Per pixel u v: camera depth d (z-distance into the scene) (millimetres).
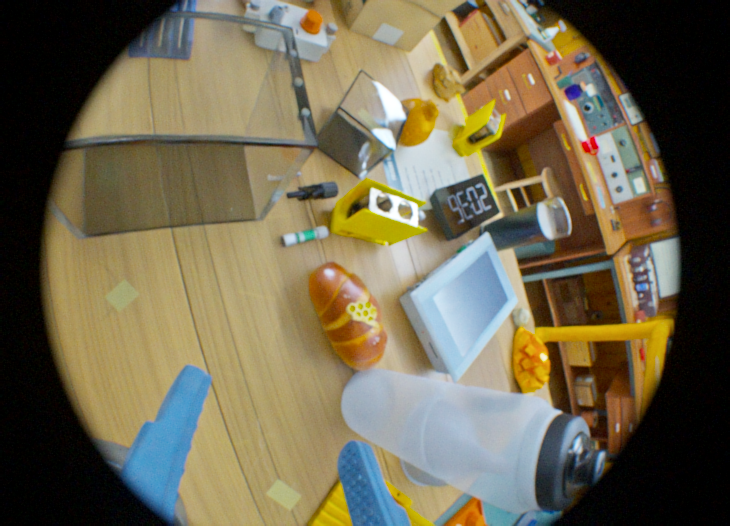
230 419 244
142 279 228
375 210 283
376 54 450
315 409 288
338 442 294
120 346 210
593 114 1699
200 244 259
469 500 374
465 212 441
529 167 2444
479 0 2328
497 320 421
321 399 294
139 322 221
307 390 288
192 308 246
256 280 282
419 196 434
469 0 2208
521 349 485
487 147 2256
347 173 368
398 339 362
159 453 61
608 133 1653
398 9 401
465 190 455
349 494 110
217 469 229
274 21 306
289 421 272
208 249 263
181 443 68
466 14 2243
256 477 244
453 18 2181
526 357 477
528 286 2304
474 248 422
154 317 228
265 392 266
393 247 387
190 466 218
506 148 2410
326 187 323
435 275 370
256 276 282
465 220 436
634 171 1567
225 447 237
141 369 215
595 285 2192
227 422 242
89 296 203
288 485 257
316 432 284
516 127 1958
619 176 1670
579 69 1667
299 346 292
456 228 415
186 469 216
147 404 212
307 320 302
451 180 487
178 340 235
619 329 1242
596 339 1341
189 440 71
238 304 268
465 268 401
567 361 2046
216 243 268
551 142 2180
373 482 107
